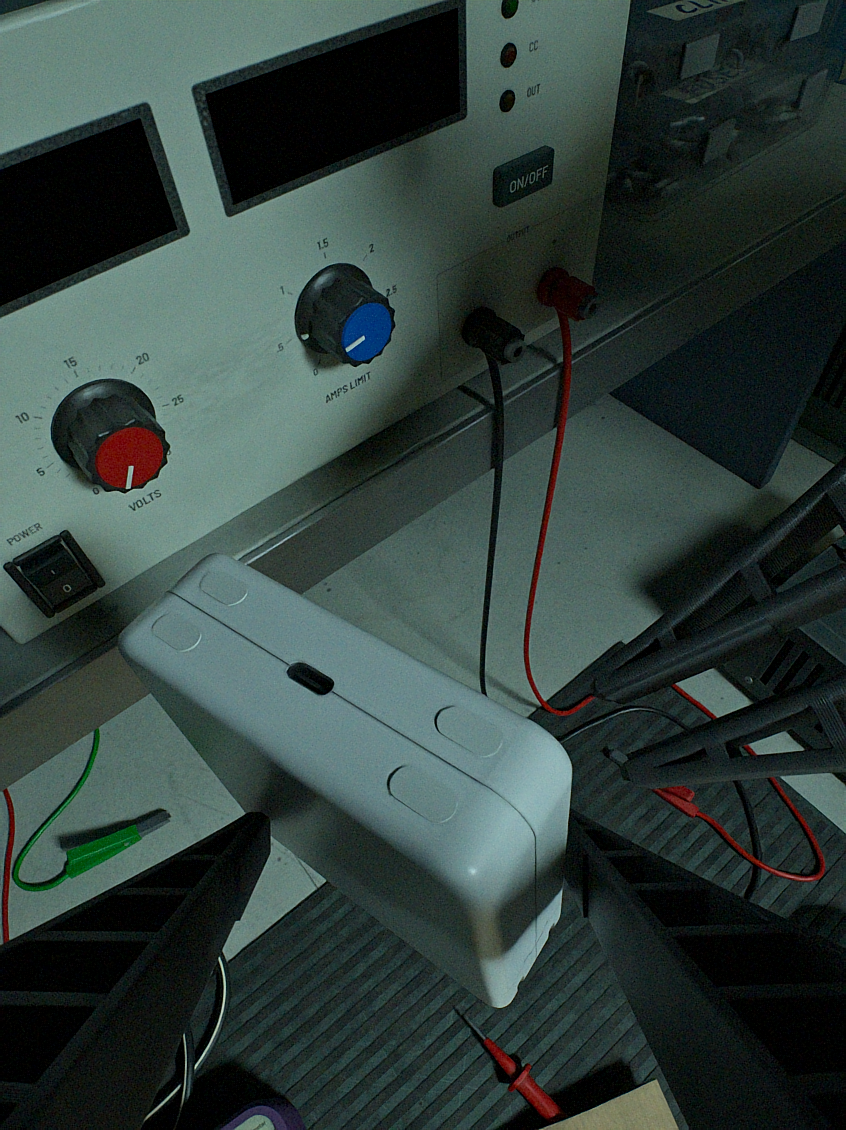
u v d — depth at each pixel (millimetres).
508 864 92
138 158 153
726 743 108
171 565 244
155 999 87
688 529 639
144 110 148
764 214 354
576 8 201
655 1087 380
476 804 93
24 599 207
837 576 101
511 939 114
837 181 369
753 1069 65
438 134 199
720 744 106
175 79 149
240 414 216
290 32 157
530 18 194
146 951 89
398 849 93
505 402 282
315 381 227
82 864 492
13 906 485
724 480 671
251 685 110
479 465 298
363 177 192
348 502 257
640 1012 98
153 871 119
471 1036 419
